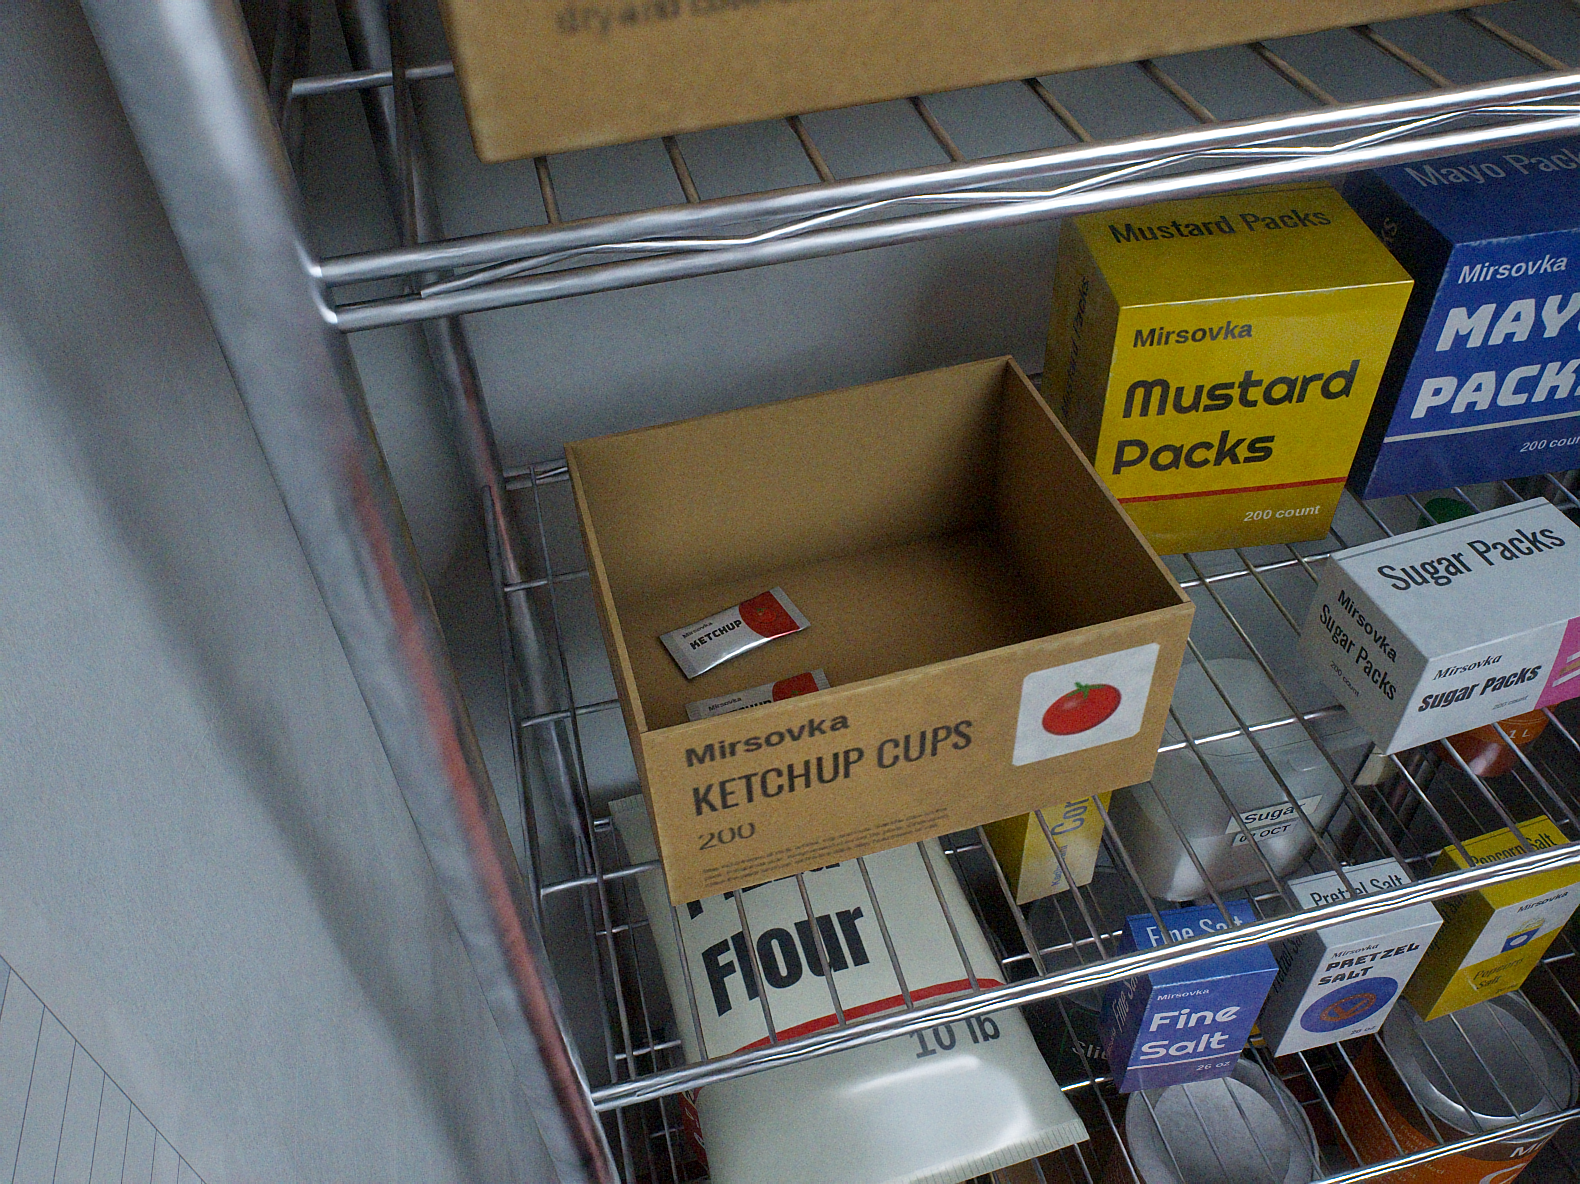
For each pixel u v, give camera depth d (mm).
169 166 231
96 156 362
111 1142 246
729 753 524
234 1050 329
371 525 295
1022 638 694
